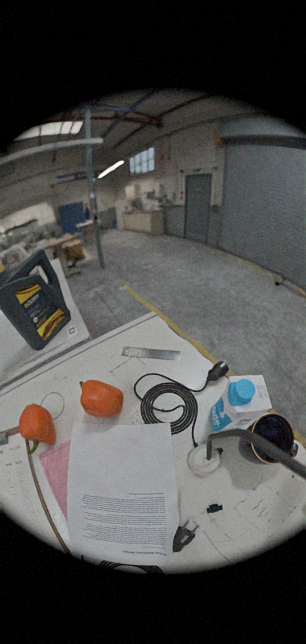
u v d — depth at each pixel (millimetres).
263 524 110
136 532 126
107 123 2233
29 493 135
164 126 2367
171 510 162
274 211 2186
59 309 451
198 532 125
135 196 5072
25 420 200
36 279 338
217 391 337
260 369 1234
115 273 2647
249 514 136
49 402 303
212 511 150
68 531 100
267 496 154
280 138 973
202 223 3868
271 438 224
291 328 1610
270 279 2616
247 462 217
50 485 166
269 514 123
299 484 150
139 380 360
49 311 412
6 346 409
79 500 159
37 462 195
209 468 199
